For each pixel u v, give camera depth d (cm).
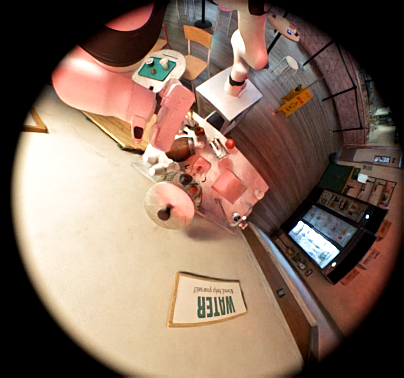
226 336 8.2
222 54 54.8
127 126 68.2
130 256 15.0
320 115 94.1
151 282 13.7
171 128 19.2
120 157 39.7
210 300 16.0
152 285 13.3
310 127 112.3
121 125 65.6
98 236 11.5
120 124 64.6
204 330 8.8
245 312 15.5
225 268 34.1
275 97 92.5
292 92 70.1
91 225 11.3
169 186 16.5
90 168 18.3
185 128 45.5
